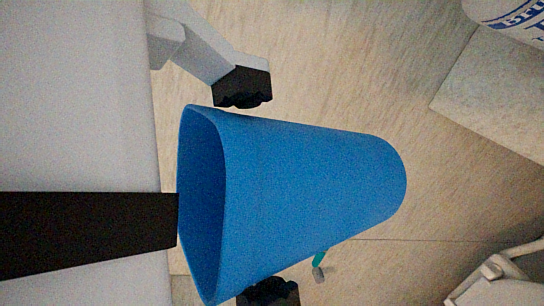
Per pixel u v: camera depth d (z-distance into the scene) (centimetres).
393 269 70.8
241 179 6.5
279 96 35.6
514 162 56.5
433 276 79.1
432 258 72.5
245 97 8.9
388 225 58.7
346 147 10.0
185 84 31.9
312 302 70.4
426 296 86.3
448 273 80.3
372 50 35.1
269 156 7.3
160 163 37.0
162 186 39.1
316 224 8.8
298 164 7.9
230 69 8.4
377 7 32.2
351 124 41.0
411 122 43.6
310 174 8.1
